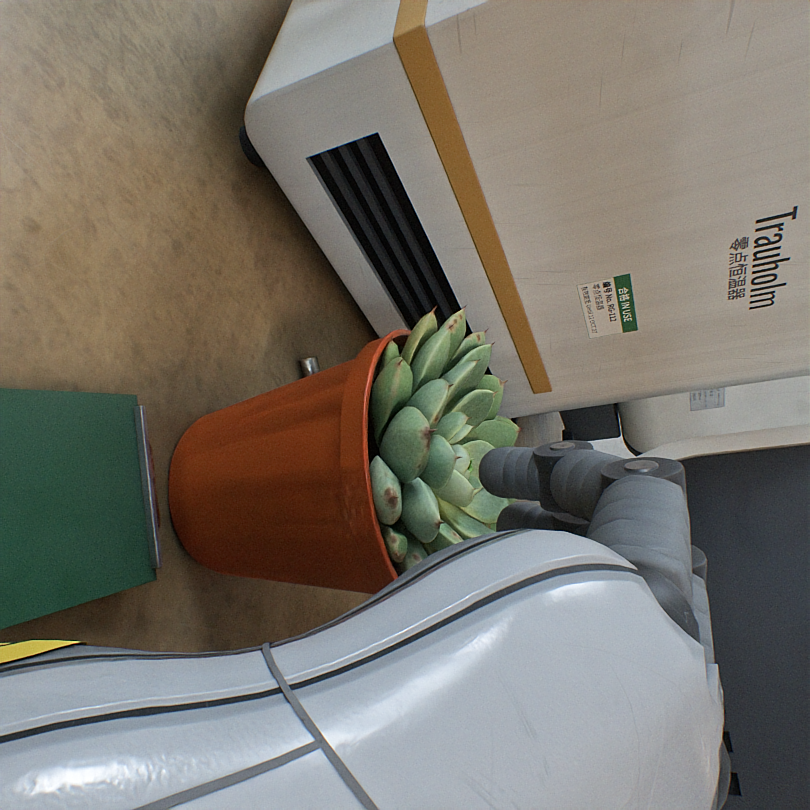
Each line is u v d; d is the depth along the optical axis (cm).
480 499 23.2
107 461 18.6
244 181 30.3
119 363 21.4
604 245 32.0
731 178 28.1
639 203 29.7
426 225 32.1
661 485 8.7
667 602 5.9
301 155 29.2
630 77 24.7
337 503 18.4
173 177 25.4
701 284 33.7
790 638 26.1
